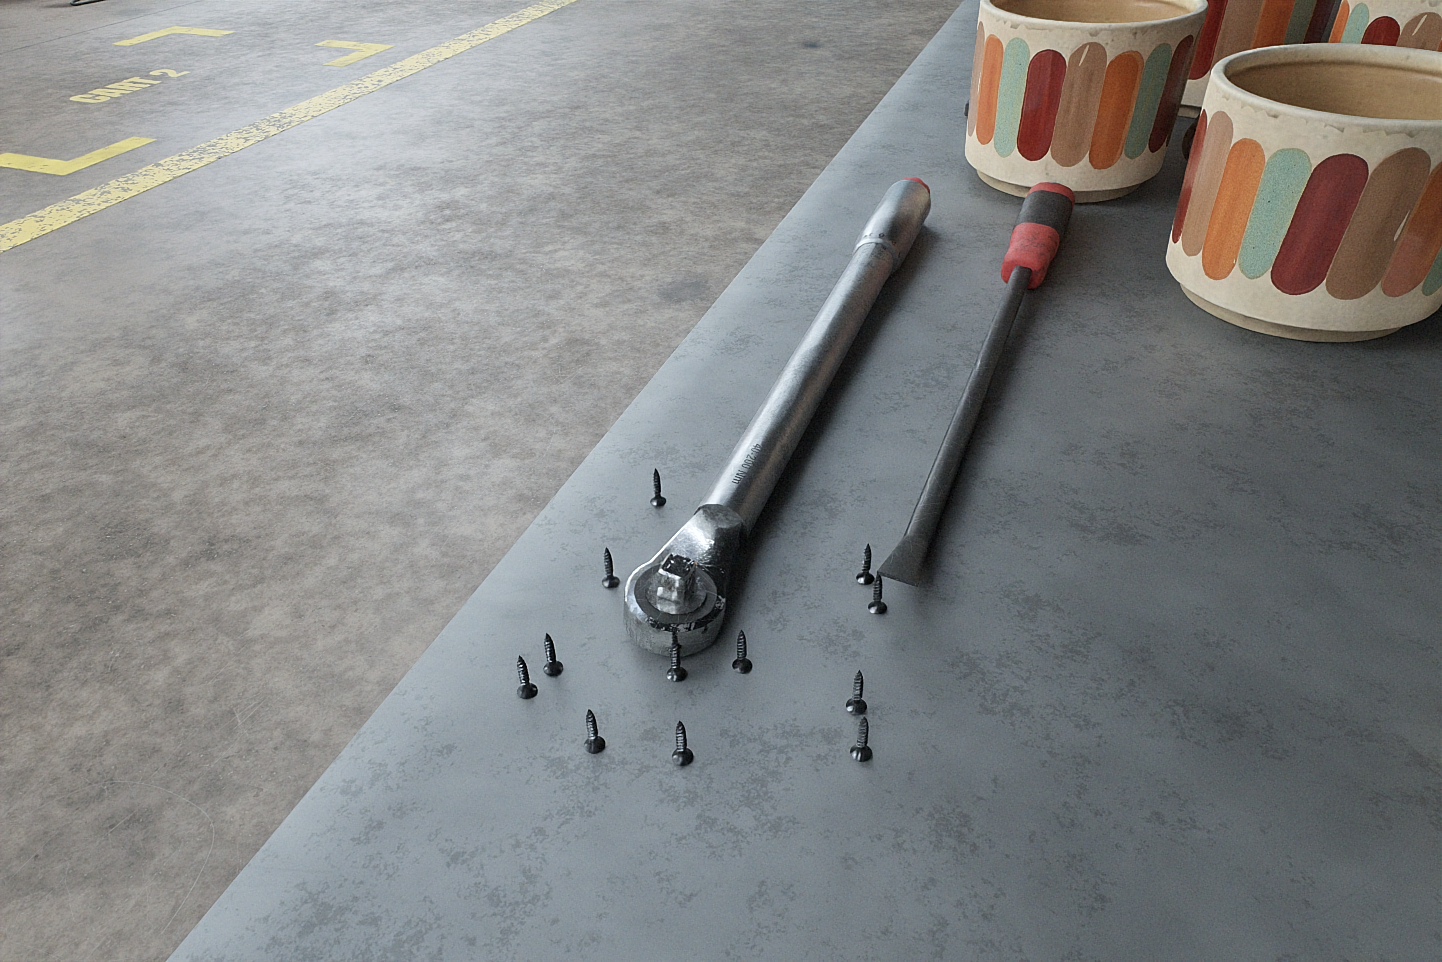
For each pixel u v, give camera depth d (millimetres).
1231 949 292
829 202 770
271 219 1350
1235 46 847
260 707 659
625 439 514
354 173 1490
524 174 1470
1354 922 298
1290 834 322
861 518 456
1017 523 451
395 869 320
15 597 752
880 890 309
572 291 1150
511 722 366
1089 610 405
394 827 332
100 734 645
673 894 310
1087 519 452
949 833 324
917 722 361
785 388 498
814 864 317
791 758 350
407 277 1192
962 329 599
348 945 300
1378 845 318
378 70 1964
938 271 665
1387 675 374
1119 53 672
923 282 652
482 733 362
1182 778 339
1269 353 566
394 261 1230
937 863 316
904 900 306
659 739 358
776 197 1370
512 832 329
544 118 1689
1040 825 326
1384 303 543
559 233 1289
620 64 1959
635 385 977
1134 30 664
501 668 388
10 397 988
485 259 1229
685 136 1593
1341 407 519
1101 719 360
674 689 377
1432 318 593
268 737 638
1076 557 431
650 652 392
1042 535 443
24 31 2284
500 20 2293
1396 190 503
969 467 486
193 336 1083
